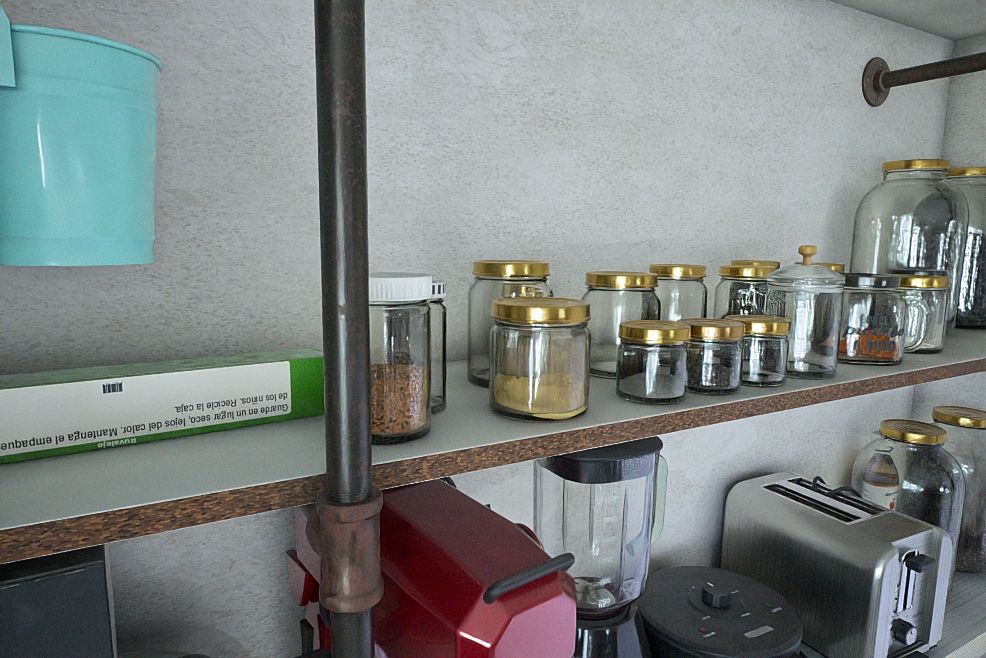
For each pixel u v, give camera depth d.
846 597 0.848
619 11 0.826
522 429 0.498
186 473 0.397
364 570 0.377
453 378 0.672
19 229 0.361
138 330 0.599
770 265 0.854
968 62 0.988
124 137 0.380
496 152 0.764
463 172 0.746
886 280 0.760
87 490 0.369
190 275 0.615
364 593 0.378
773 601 0.858
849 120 1.100
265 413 0.500
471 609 0.431
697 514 1.041
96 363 0.586
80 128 0.360
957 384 1.264
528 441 0.479
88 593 0.350
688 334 0.577
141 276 0.595
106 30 0.555
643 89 0.864
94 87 0.361
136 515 0.351
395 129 0.698
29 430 0.413
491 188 0.767
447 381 0.658
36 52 0.343
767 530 0.956
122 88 0.373
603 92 0.831
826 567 0.872
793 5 0.990
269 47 0.623
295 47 0.635
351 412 0.363
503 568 0.457
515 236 0.794
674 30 0.877
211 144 0.609
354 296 0.355
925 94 1.207
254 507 0.383
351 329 0.357
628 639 0.695
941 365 0.782
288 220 0.654
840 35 1.057
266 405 0.499
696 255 0.958
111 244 0.384
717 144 0.948
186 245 0.610
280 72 0.631
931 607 0.883
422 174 0.721
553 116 0.798
